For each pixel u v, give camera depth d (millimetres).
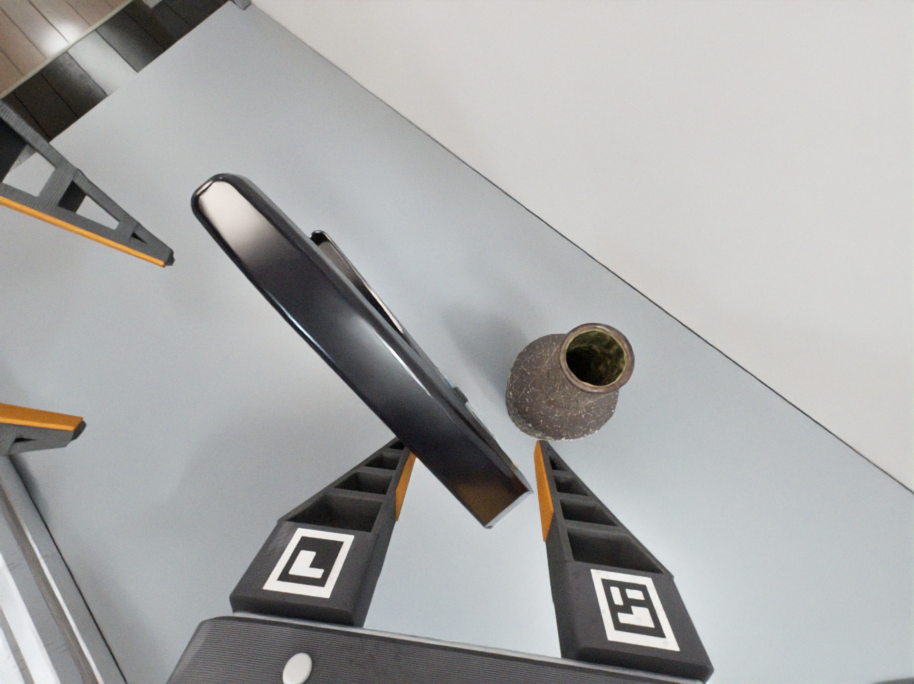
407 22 310
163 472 367
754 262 235
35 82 1753
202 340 401
